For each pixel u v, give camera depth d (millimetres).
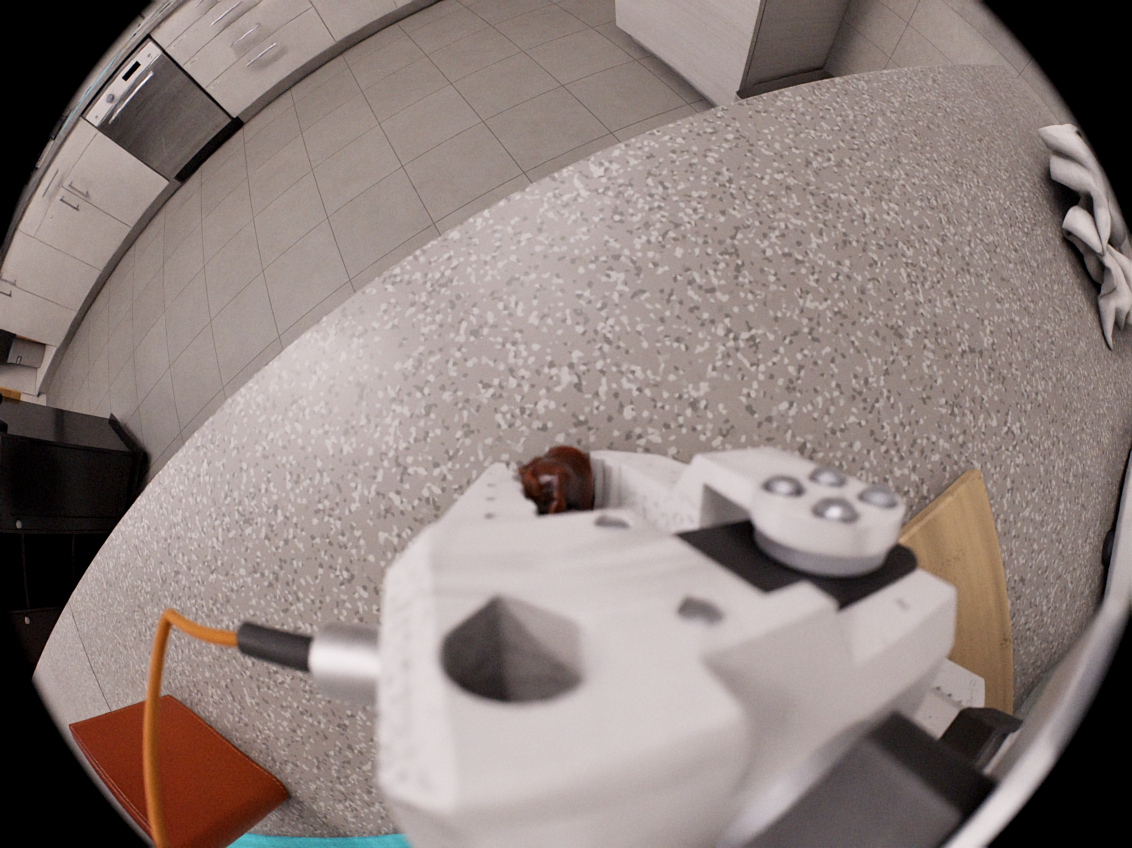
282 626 157
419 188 1201
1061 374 131
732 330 154
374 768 145
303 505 162
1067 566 117
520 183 1165
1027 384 135
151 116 920
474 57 1275
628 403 154
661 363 155
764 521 52
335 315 171
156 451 1216
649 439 152
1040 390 133
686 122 167
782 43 754
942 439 139
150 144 1038
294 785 147
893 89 161
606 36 1233
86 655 174
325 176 1261
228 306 1240
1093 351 127
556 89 1208
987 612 117
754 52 774
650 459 115
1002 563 127
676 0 805
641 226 162
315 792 145
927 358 144
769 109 165
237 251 1271
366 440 163
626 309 159
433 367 163
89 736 74
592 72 1207
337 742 148
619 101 1178
